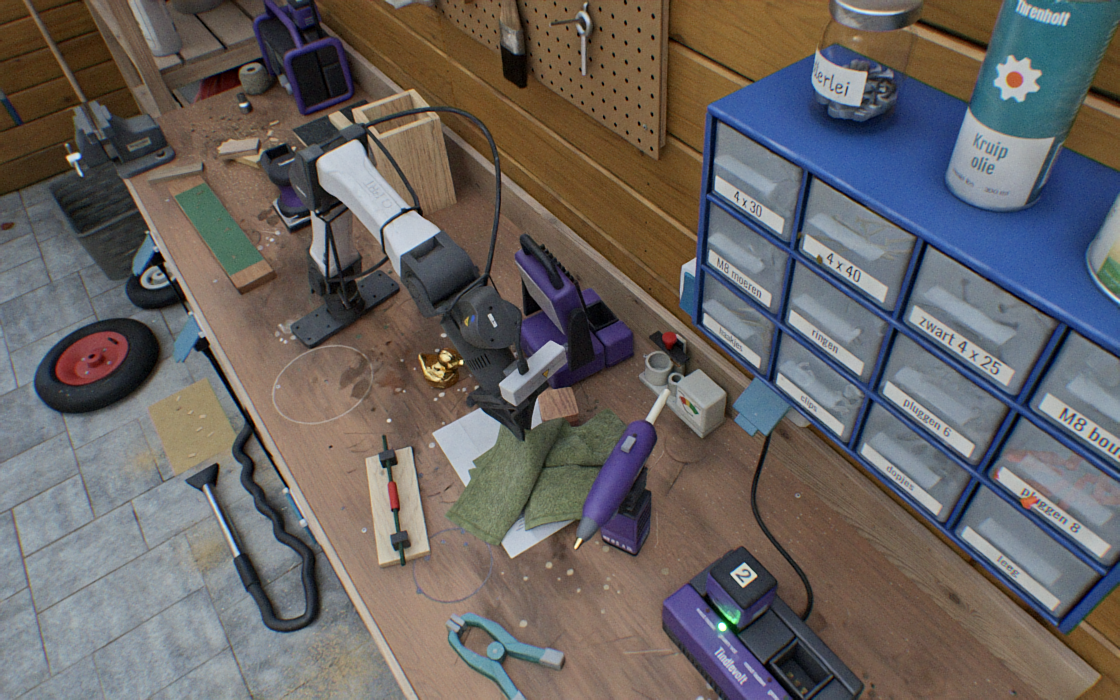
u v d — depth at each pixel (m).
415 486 1.135
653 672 0.944
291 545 2.083
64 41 3.183
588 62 1.049
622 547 1.041
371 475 1.153
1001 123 0.505
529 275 1.148
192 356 2.626
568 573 1.039
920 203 0.559
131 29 1.877
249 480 2.230
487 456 1.149
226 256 1.512
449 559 1.065
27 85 3.186
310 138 1.787
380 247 1.528
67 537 2.178
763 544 1.047
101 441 2.404
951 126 0.621
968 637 0.944
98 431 2.432
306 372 1.318
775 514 1.076
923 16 0.642
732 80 0.870
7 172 3.323
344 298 1.243
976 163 0.533
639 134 1.030
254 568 2.049
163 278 2.818
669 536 1.066
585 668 0.953
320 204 1.064
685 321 1.211
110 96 3.394
